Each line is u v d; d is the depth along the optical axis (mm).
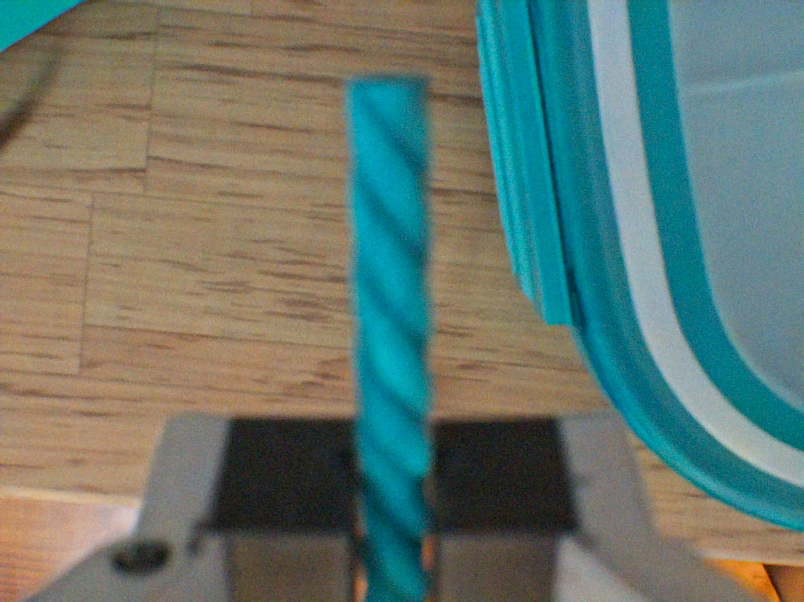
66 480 292
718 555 299
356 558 99
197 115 286
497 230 290
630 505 87
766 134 205
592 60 188
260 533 84
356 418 91
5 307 288
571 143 189
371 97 80
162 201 287
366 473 91
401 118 80
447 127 288
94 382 291
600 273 191
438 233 290
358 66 286
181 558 81
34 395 290
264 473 90
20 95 284
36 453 292
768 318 207
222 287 289
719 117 204
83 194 287
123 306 289
